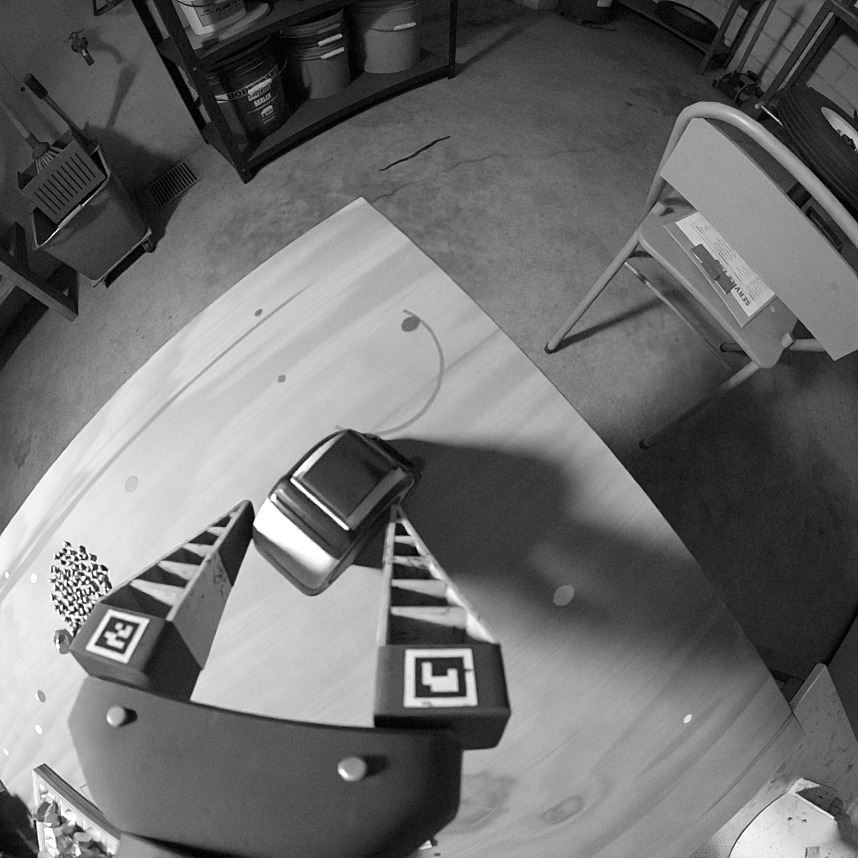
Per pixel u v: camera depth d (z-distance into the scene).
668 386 1.017
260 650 0.218
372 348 0.258
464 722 0.090
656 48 1.471
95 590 0.221
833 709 0.268
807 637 0.834
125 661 0.088
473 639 0.119
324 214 1.147
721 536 0.925
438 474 0.240
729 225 0.395
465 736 0.095
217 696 0.210
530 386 0.251
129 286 1.118
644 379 1.022
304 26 0.865
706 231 0.605
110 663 0.086
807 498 0.935
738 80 1.215
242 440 0.246
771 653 0.390
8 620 0.213
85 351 1.072
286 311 0.265
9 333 1.110
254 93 0.953
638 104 1.302
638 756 0.196
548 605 0.223
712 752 0.191
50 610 0.218
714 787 0.182
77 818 0.156
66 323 1.101
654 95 1.329
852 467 0.949
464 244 1.114
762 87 1.384
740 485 0.953
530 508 0.235
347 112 1.201
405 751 0.073
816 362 1.034
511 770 0.198
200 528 0.234
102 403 1.030
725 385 0.705
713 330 1.054
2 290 0.788
